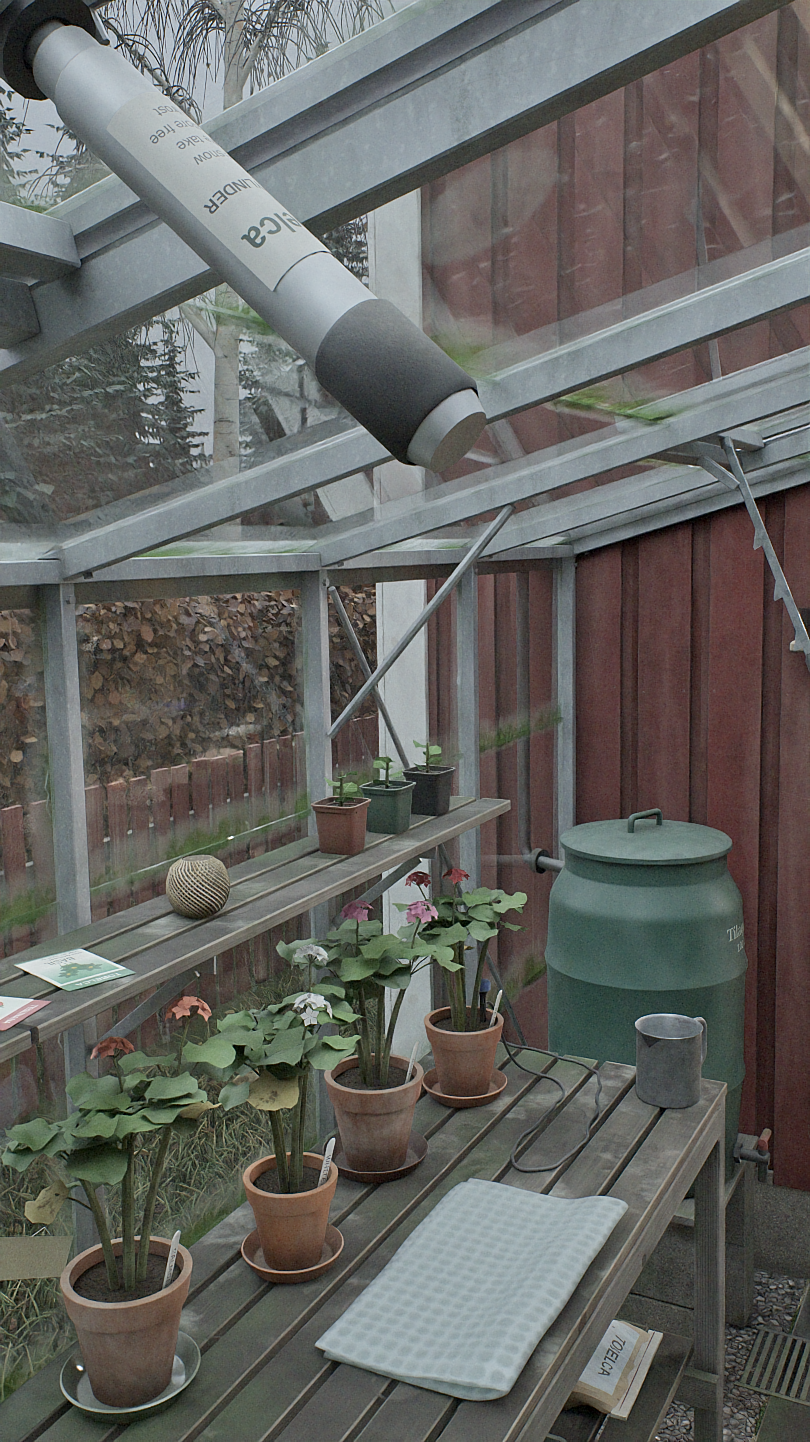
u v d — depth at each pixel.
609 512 2.468
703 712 3.077
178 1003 1.468
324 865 1.876
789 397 1.721
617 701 3.149
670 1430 2.597
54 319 0.750
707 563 3.028
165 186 0.350
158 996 1.575
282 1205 1.687
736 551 2.975
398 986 1.902
